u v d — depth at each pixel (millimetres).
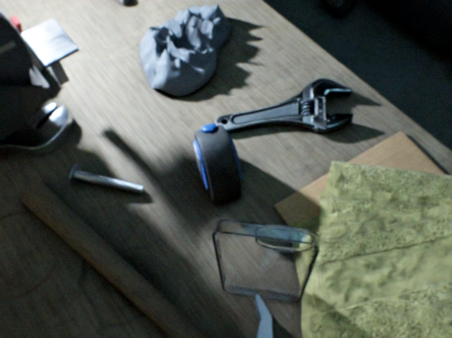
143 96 555
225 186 443
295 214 460
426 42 1820
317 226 433
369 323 368
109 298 427
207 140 436
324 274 398
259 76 565
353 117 527
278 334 405
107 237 459
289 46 591
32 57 549
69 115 525
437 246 399
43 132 511
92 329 412
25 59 451
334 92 533
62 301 427
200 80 546
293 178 488
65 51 456
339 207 440
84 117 541
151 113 540
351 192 447
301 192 472
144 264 443
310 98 528
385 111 530
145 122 534
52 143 509
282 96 547
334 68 568
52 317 419
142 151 512
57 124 516
